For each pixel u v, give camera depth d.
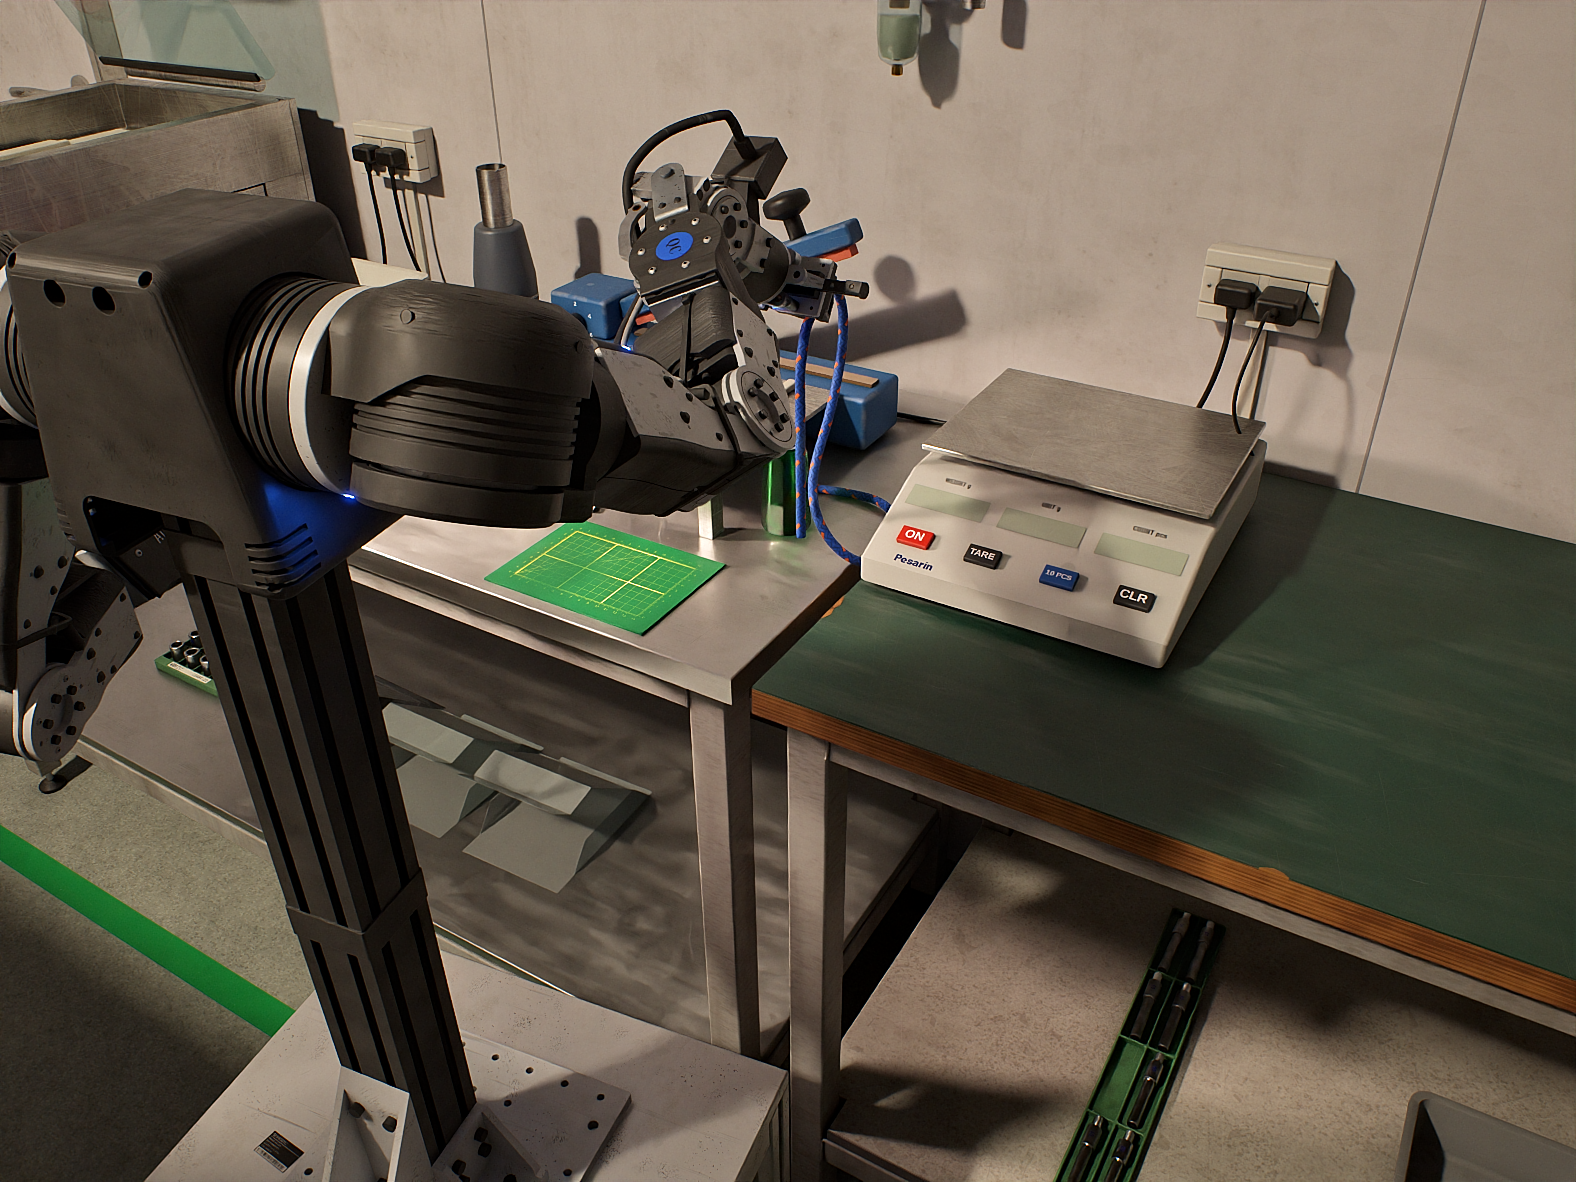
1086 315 1.343
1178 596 1.008
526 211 1.681
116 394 0.548
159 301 0.511
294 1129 1.015
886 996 1.443
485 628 1.177
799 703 0.976
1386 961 0.829
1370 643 1.042
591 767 1.790
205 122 1.592
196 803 1.749
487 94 1.619
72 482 0.594
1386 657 1.025
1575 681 0.995
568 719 1.884
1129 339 1.331
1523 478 1.190
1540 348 1.129
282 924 1.821
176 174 1.577
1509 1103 1.311
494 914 1.551
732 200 0.855
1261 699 0.977
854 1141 1.284
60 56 2.040
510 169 1.660
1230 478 1.084
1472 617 1.075
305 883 0.761
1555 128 1.042
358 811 0.737
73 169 1.459
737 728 1.084
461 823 1.690
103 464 0.577
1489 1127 1.217
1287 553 1.169
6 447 0.642
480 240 1.515
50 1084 1.583
